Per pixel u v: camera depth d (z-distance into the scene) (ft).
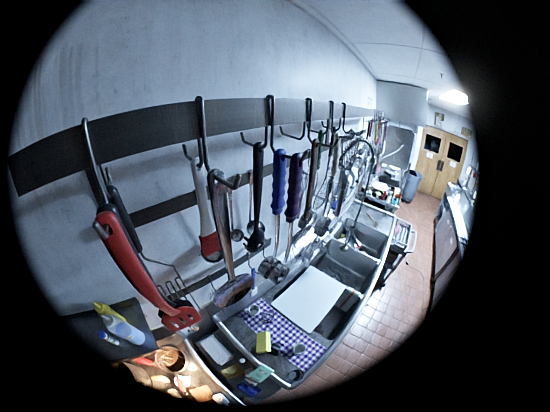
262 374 1.451
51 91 0.620
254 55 1.753
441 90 3.248
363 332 3.192
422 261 4.854
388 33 1.745
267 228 2.977
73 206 0.995
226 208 0.783
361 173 6.515
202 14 1.198
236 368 1.762
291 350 2.016
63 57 0.578
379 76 5.653
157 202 1.573
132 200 1.395
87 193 1.081
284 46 1.988
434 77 2.535
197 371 1.563
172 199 1.551
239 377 1.592
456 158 12.337
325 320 3.148
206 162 0.741
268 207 2.787
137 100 1.184
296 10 1.887
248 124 0.844
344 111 1.602
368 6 1.202
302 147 2.931
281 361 1.798
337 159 1.491
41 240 0.722
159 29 1.038
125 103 1.125
